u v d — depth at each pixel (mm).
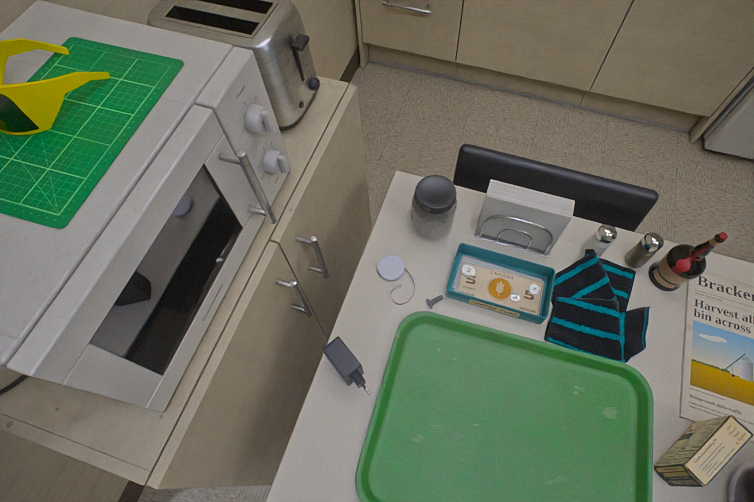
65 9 642
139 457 615
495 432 697
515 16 1676
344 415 714
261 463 1005
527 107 2015
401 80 2101
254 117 622
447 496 656
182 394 653
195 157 545
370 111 2012
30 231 470
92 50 598
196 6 767
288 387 1050
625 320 764
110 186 497
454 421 705
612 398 718
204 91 566
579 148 1904
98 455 616
